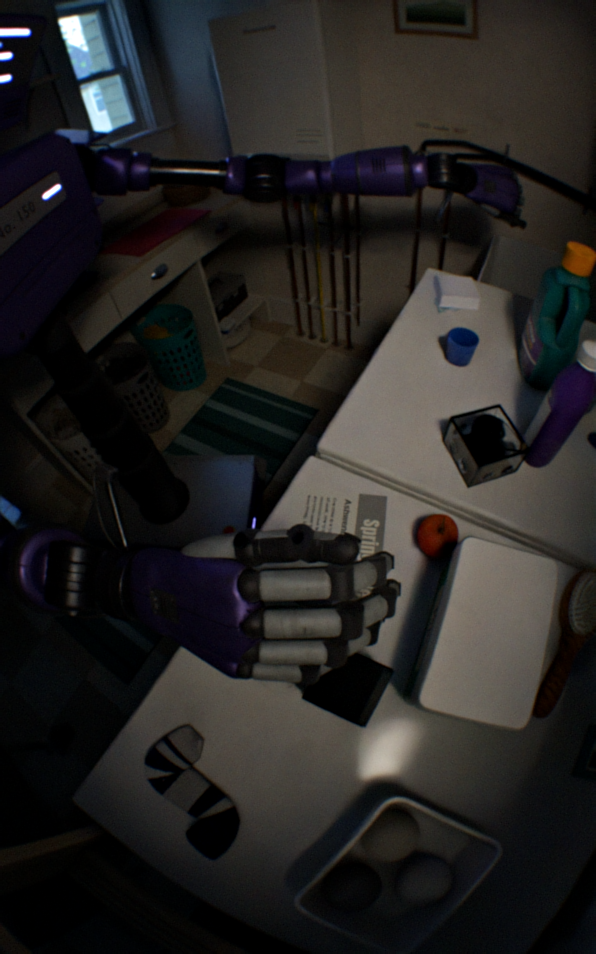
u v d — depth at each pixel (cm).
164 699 46.7
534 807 30.2
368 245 172.0
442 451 63.7
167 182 84.8
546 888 21.6
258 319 251.1
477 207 127.9
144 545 138.8
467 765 36.3
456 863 27.4
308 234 184.4
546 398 51.3
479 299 82.3
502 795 32.6
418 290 90.9
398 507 59.1
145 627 146.5
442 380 72.7
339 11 77.0
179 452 195.5
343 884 25.6
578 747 33.4
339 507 60.4
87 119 122.7
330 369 215.6
